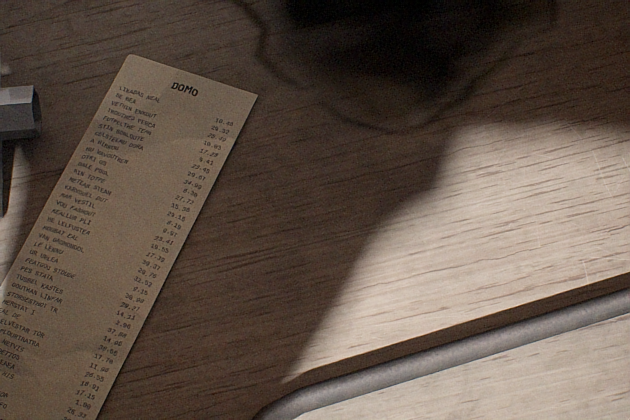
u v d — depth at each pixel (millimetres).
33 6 720
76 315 644
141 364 633
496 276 642
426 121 679
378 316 637
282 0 713
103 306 645
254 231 659
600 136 670
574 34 695
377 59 694
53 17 717
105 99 692
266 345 634
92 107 692
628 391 615
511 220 654
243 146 678
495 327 618
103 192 670
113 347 636
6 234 665
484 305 636
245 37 705
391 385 619
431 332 632
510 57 692
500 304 636
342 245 653
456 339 617
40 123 686
